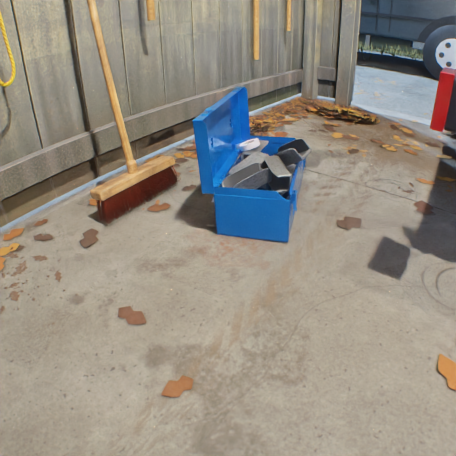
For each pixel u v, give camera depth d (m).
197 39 1.426
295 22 2.050
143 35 1.190
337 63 2.174
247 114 1.186
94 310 0.731
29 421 0.498
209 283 0.807
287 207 0.867
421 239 0.934
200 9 1.368
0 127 0.882
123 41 1.130
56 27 0.906
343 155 1.458
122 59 1.158
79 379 0.581
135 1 1.097
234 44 1.643
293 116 1.965
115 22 1.070
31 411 0.515
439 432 0.472
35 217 1.068
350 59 2.028
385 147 1.542
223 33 1.547
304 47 2.163
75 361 0.615
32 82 0.916
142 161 1.427
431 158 1.460
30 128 0.967
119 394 0.560
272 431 0.505
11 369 0.584
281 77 2.057
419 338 0.645
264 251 0.905
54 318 0.706
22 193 1.015
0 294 0.761
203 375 0.599
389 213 1.055
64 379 0.578
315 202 1.116
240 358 0.631
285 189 0.959
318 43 2.134
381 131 1.765
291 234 0.967
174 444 0.486
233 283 0.806
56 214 1.081
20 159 0.959
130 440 0.488
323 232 0.973
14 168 0.931
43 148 1.028
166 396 0.561
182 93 1.475
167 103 1.424
